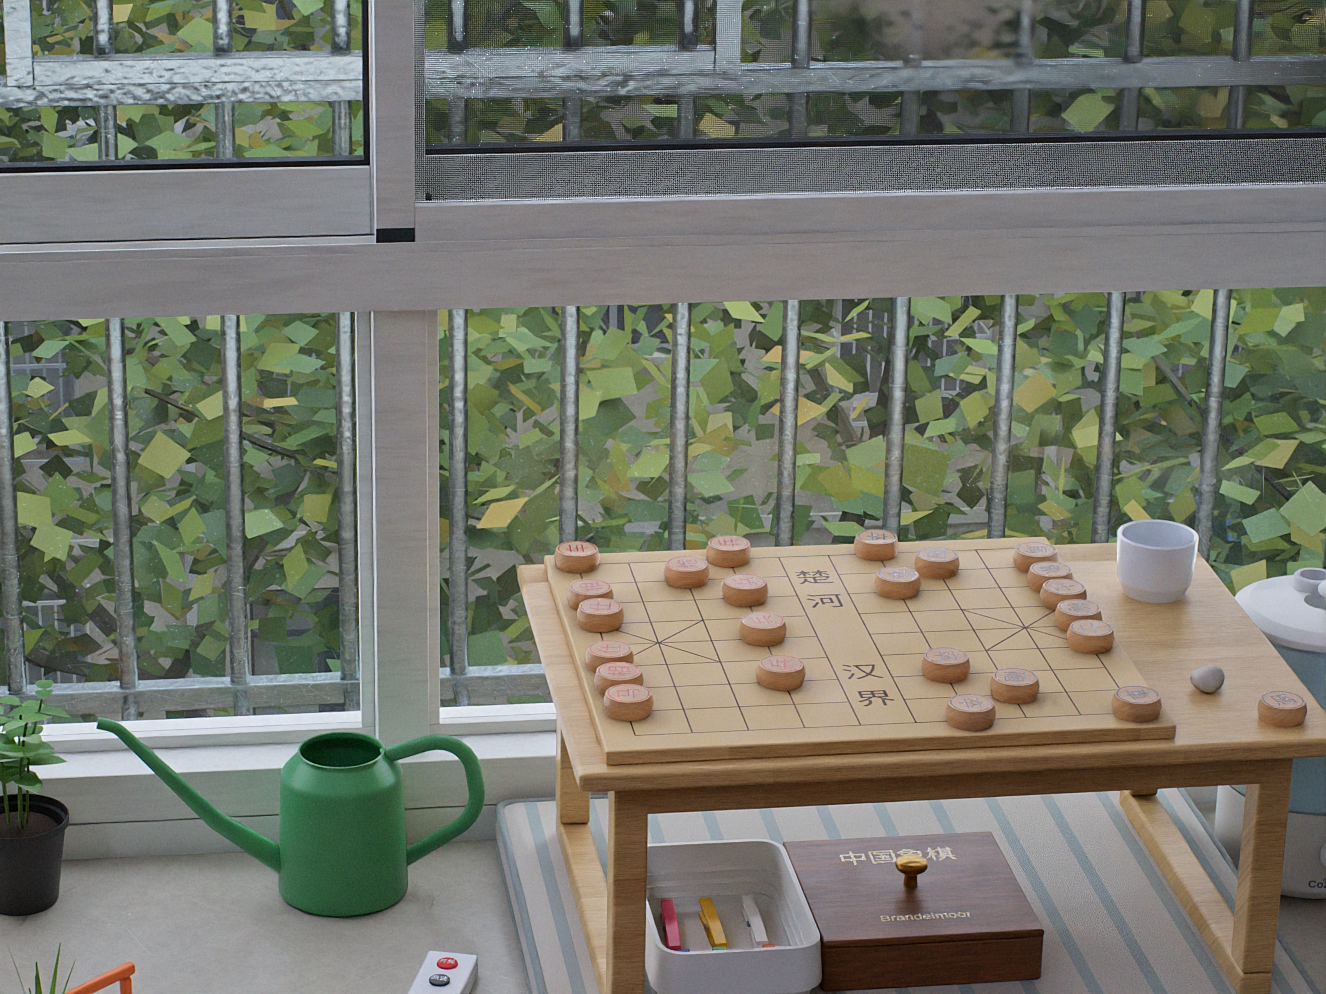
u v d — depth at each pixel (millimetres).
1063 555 2862
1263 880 2594
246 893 2860
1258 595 2872
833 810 2930
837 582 2764
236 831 2829
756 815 2918
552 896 2770
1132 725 2511
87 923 2804
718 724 2499
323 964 2747
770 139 2794
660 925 2718
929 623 2687
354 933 2798
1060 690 2569
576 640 2641
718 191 2869
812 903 2672
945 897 2685
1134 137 2841
